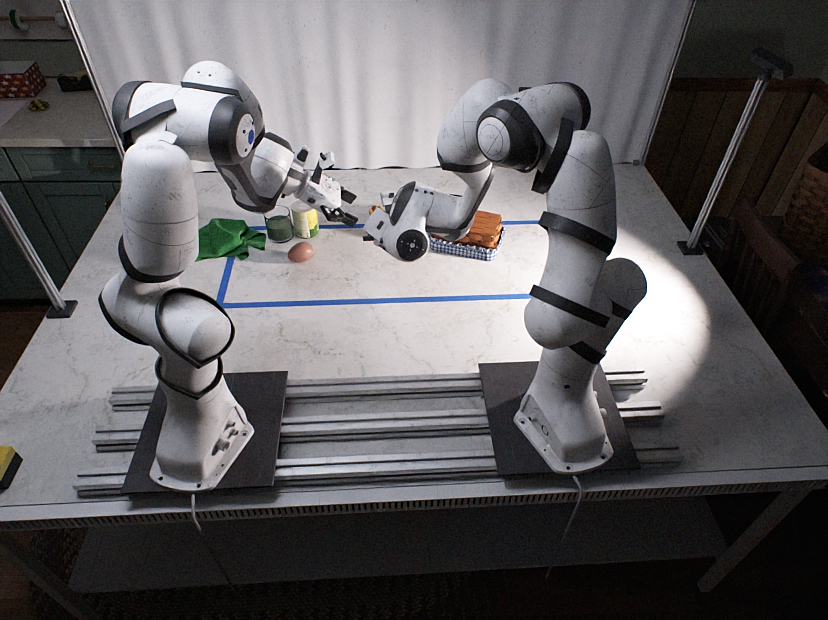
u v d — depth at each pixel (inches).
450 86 74.49
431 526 65.99
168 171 32.17
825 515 76.81
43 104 85.52
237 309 60.24
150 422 47.60
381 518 66.64
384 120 77.17
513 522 66.44
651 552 64.05
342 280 63.82
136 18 66.54
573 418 43.94
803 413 51.16
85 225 90.21
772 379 54.00
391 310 60.36
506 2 67.82
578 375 42.10
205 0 65.67
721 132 103.96
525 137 33.54
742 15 90.01
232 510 44.35
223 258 66.47
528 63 73.00
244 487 43.44
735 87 97.64
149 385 52.73
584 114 36.58
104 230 70.24
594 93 75.91
